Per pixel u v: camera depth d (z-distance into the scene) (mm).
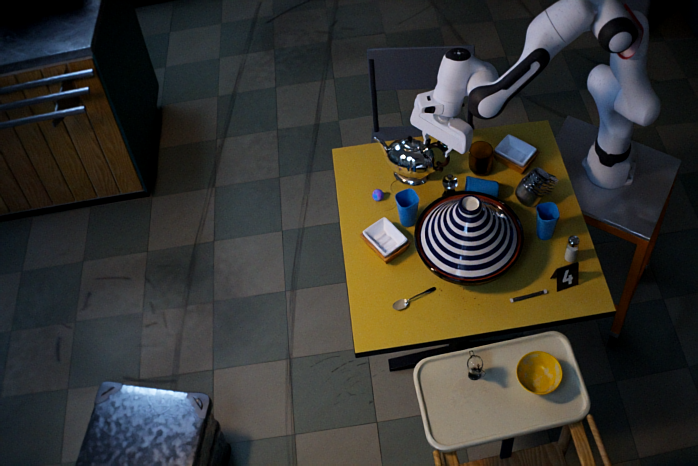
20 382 2875
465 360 2016
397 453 2664
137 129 3233
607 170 2459
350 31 4088
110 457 2308
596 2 1985
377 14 4169
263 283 3121
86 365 2916
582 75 3807
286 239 3252
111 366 2911
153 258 3221
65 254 3255
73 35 2714
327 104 3743
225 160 3547
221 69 3950
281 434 2722
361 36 4057
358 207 2348
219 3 4317
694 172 3391
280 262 3181
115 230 3324
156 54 4063
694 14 3845
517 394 1950
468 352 2022
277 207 3360
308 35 4084
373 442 2692
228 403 2803
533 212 2310
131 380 2872
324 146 3571
